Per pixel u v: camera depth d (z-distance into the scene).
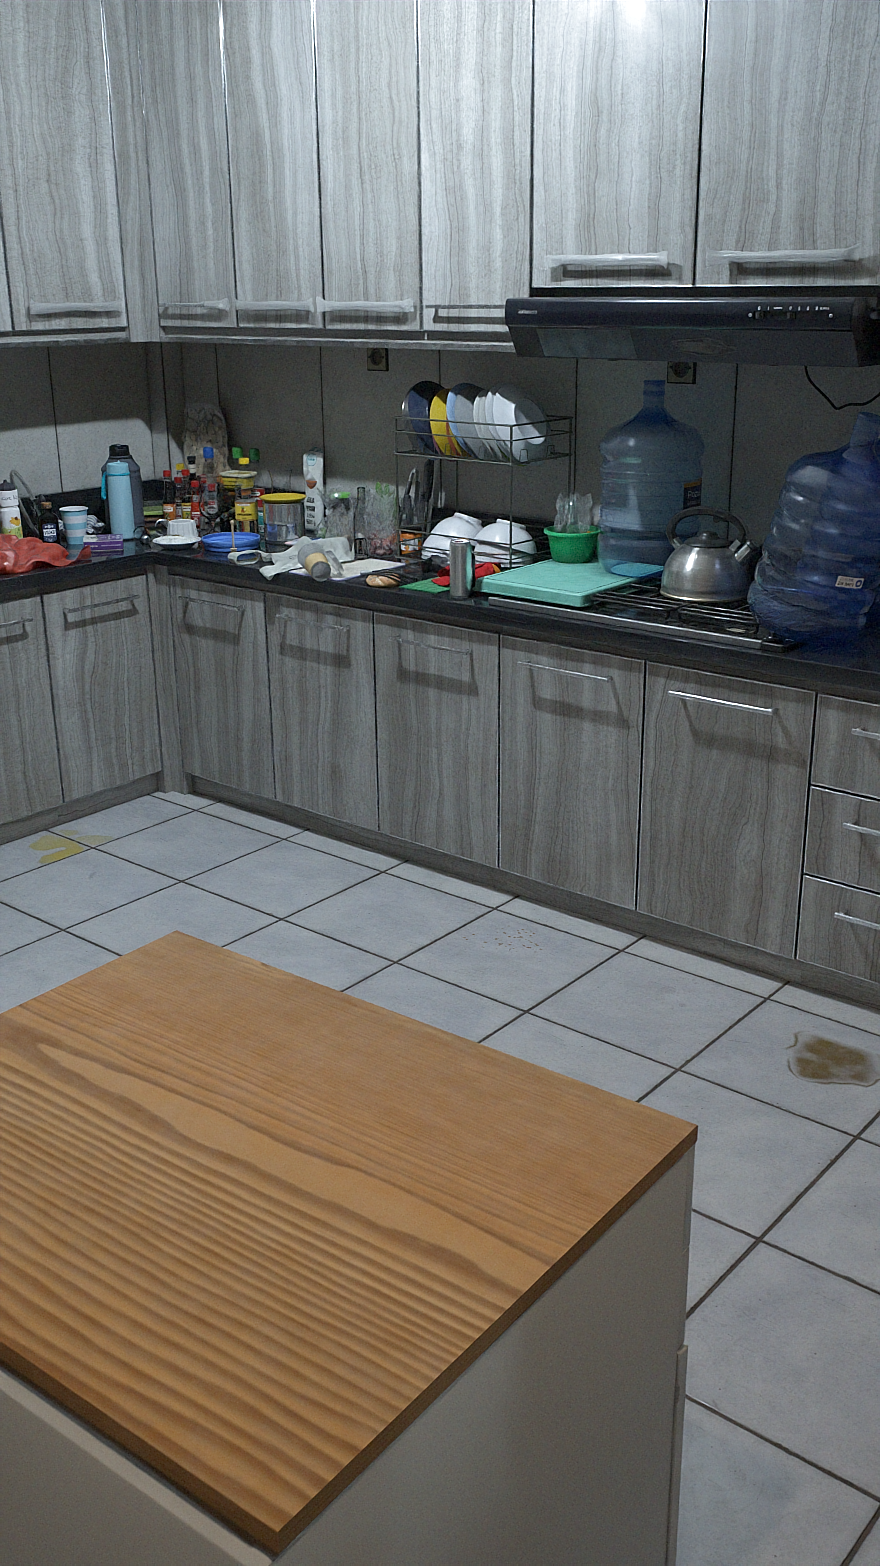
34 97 4.061
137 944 3.591
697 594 3.413
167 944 1.818
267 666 4.202
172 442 5.023
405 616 3.803
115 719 4.421
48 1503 1.125
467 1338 1.139
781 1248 2.446
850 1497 1.946
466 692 3.725
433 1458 1.120
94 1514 1.081
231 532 4.487
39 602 4.116
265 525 4.465
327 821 4.273
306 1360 1.118
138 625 4.414
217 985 1.711
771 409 3.623
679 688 3.299
